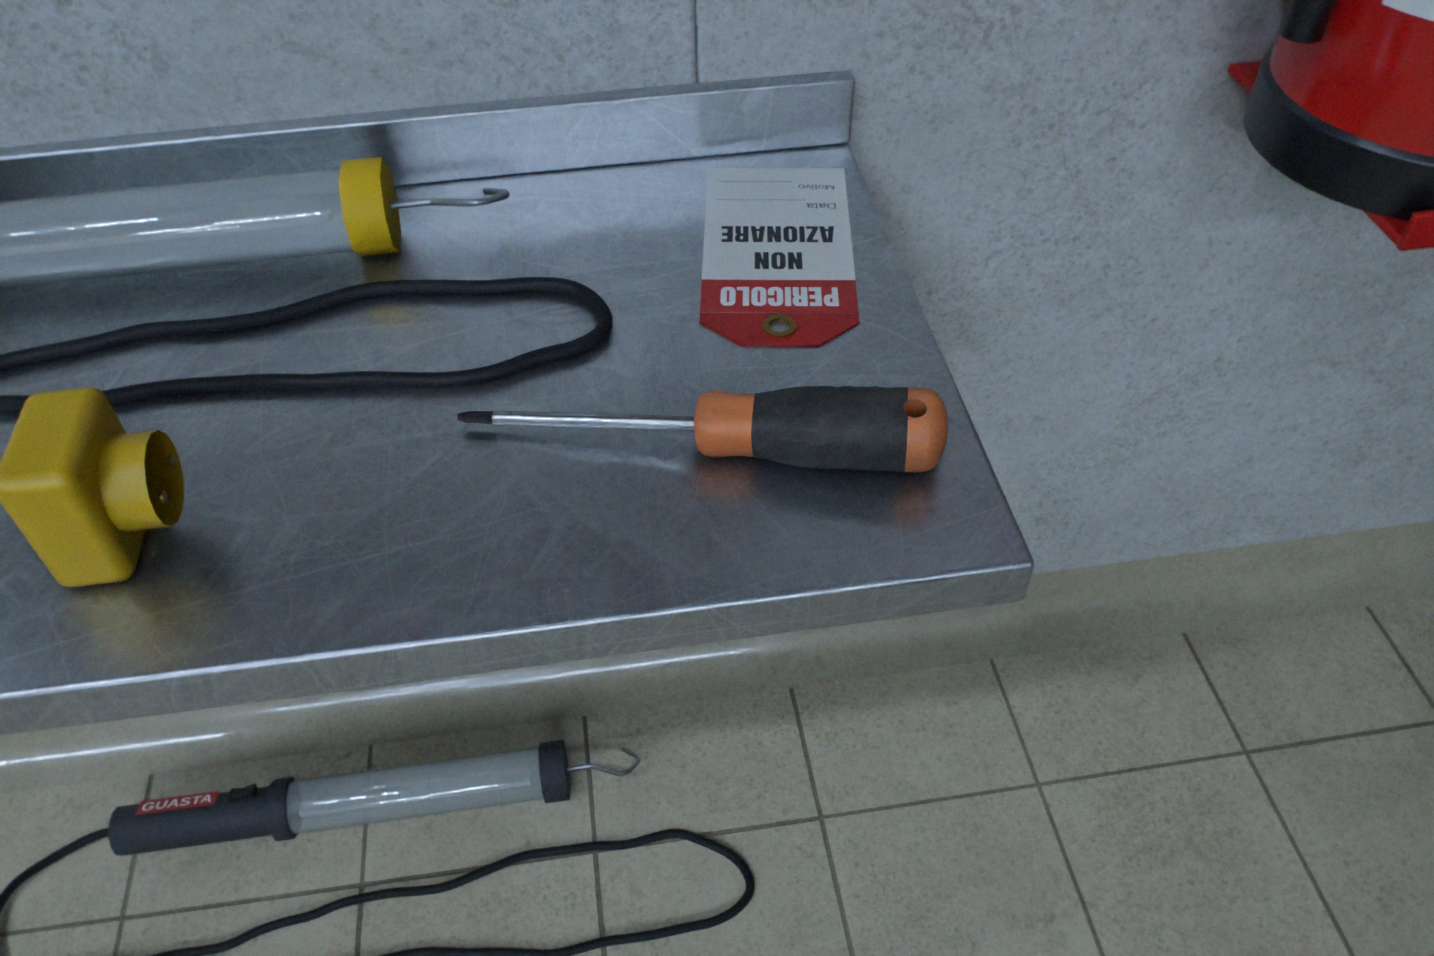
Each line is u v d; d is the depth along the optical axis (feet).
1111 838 2.855
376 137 1.927
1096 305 2.515
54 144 1.874
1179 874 2.786
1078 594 3.298
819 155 2.053
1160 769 2.986
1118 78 2.104
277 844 2.876
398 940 2.703
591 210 1.941
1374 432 3.002
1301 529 3.283
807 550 1.412
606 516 1.456
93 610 1.362
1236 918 2.708
